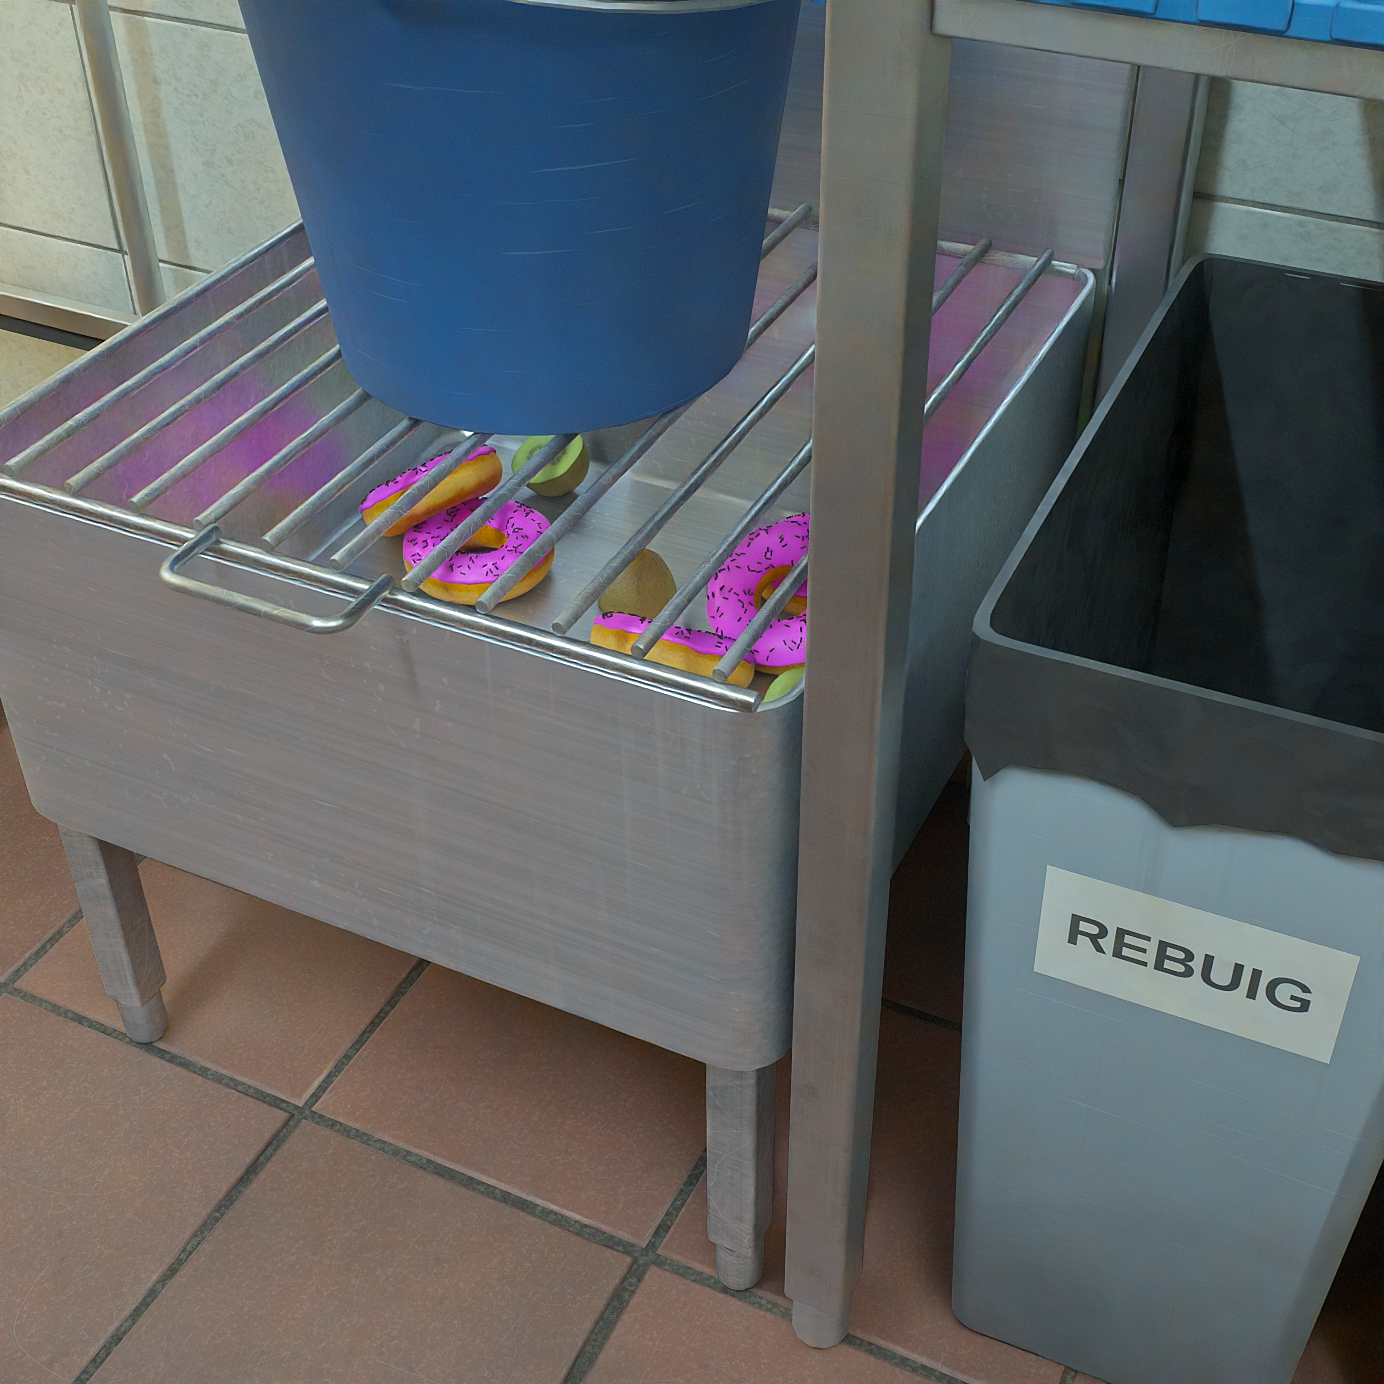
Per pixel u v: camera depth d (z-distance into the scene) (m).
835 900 0.859
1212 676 1.199
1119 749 0.775
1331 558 1.121
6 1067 1.253
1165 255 1.111
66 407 1.081
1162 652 1.203
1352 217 1.088
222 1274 1.125
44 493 0.953
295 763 0.984
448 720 0.910
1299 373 1.070
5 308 1.571
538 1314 1.101
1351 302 1.037
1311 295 1.043
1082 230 1.150
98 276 1.576
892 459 0.712
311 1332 1.093
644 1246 1.139
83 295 1.597
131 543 0.942
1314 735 0.732
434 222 0.888
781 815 0.867
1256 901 0.798
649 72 0.846
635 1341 1.086
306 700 0.950
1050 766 0.798
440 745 0.923
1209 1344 0.996
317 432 0.983
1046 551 0.854
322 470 1.333
